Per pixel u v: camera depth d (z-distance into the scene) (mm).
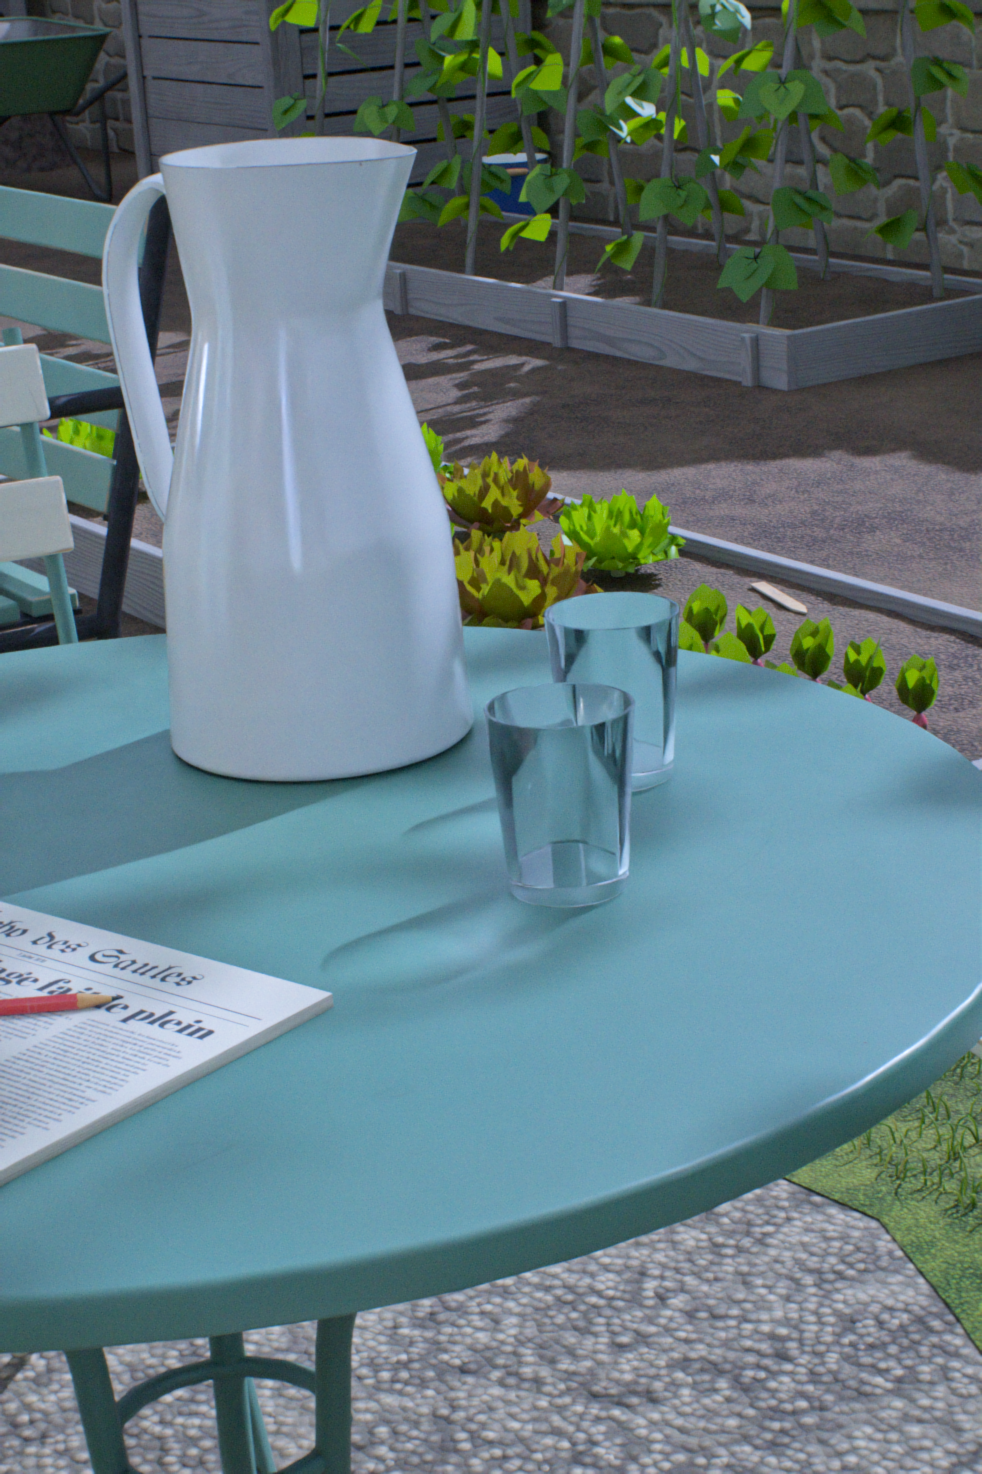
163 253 2888
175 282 7843
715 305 6379
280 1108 1089
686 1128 1051
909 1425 2134
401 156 1382
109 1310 961
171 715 1506
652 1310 2320
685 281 6730
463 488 4343
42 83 9430
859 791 1394
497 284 6732
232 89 8299
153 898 1313
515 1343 2283
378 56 8202
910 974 1175
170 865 1354
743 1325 2288
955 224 7222
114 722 1580
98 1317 962
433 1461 2127
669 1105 1070
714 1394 2192
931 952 1196
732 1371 2222
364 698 1447
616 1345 2270
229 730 1459
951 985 1162
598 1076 1099
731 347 6015
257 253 1396
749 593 4041
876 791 1393
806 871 1295
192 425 1445
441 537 1473
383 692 1451
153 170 8855
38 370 2160
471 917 1266
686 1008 1156
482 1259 988
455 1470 2113
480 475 4343
